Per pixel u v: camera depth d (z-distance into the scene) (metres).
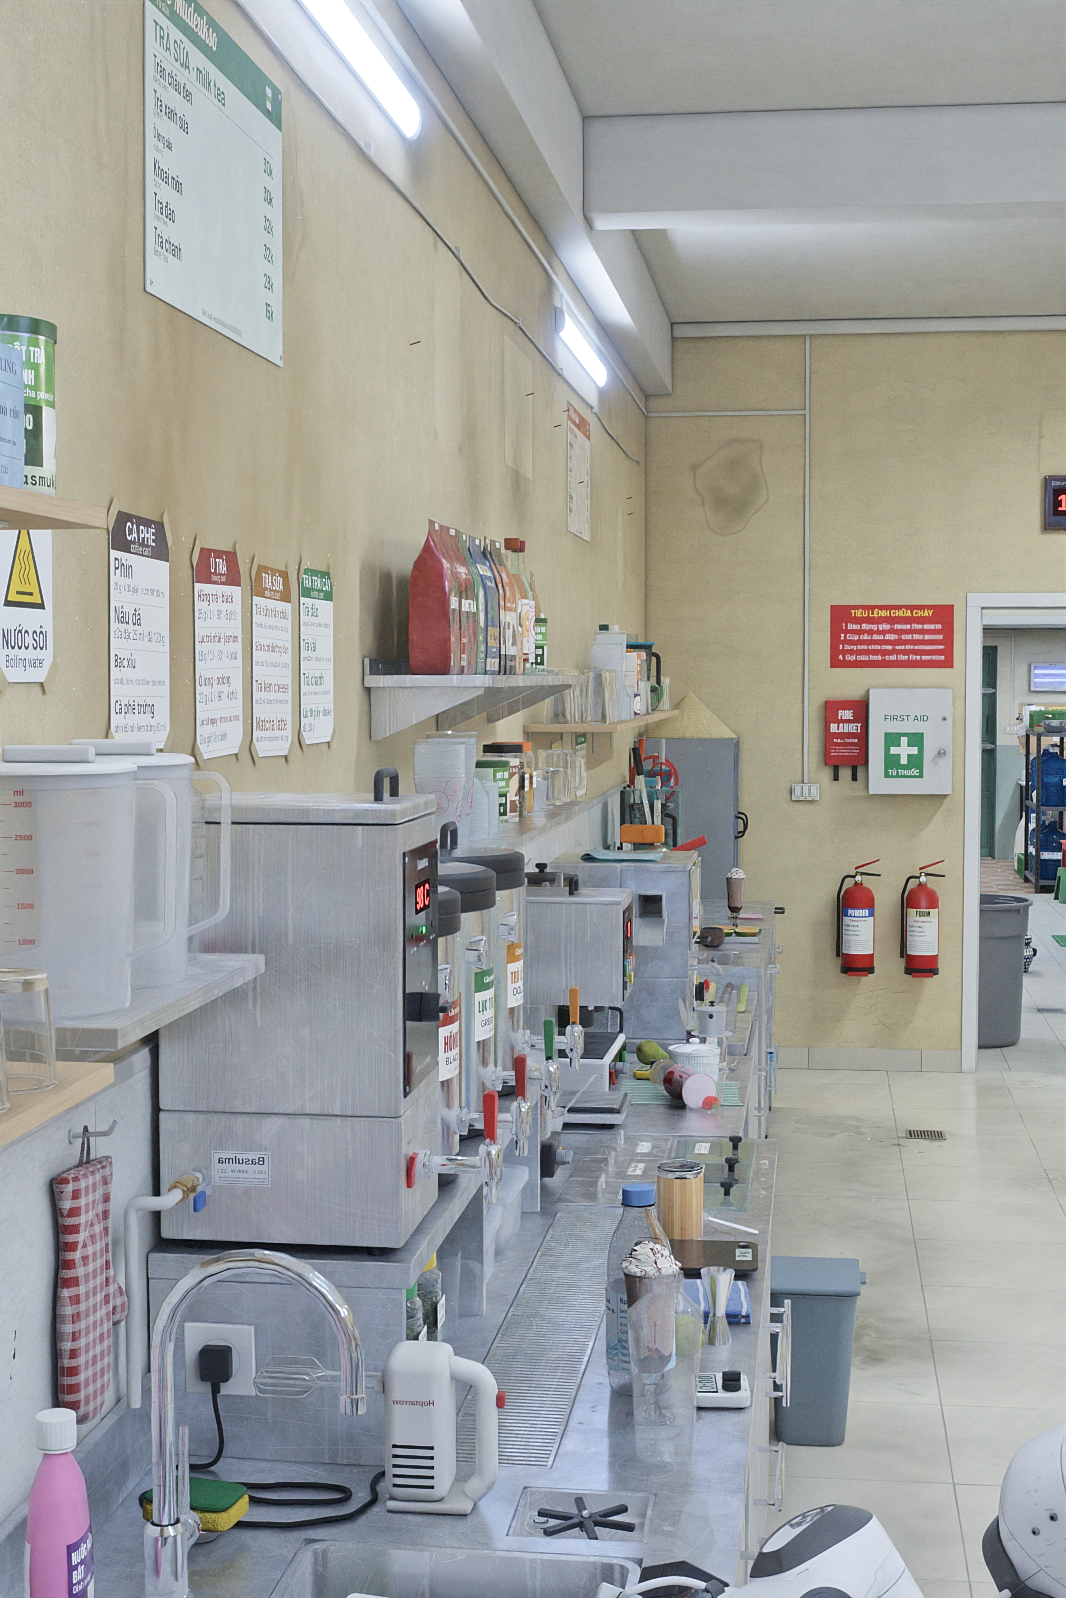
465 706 4.312
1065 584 9.113
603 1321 2.942
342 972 2.389
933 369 9.139
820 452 9.227
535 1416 2.565
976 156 5.673
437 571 3.601
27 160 2.068
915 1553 4.186
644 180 5.801
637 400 8.821
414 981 2.443
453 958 2.753
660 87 5.517
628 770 8.628
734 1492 2.320
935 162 5.689
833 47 5.155
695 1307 2.947
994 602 9.151
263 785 2.976
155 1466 2.024
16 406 1.467
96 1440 2.208
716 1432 2.506
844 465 9.216
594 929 4.169
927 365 9.142
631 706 6.564
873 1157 7.664
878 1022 9.331
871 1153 7.728
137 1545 2.174
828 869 9.324
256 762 2.923
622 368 8.257
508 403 5.263
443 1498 2.273
